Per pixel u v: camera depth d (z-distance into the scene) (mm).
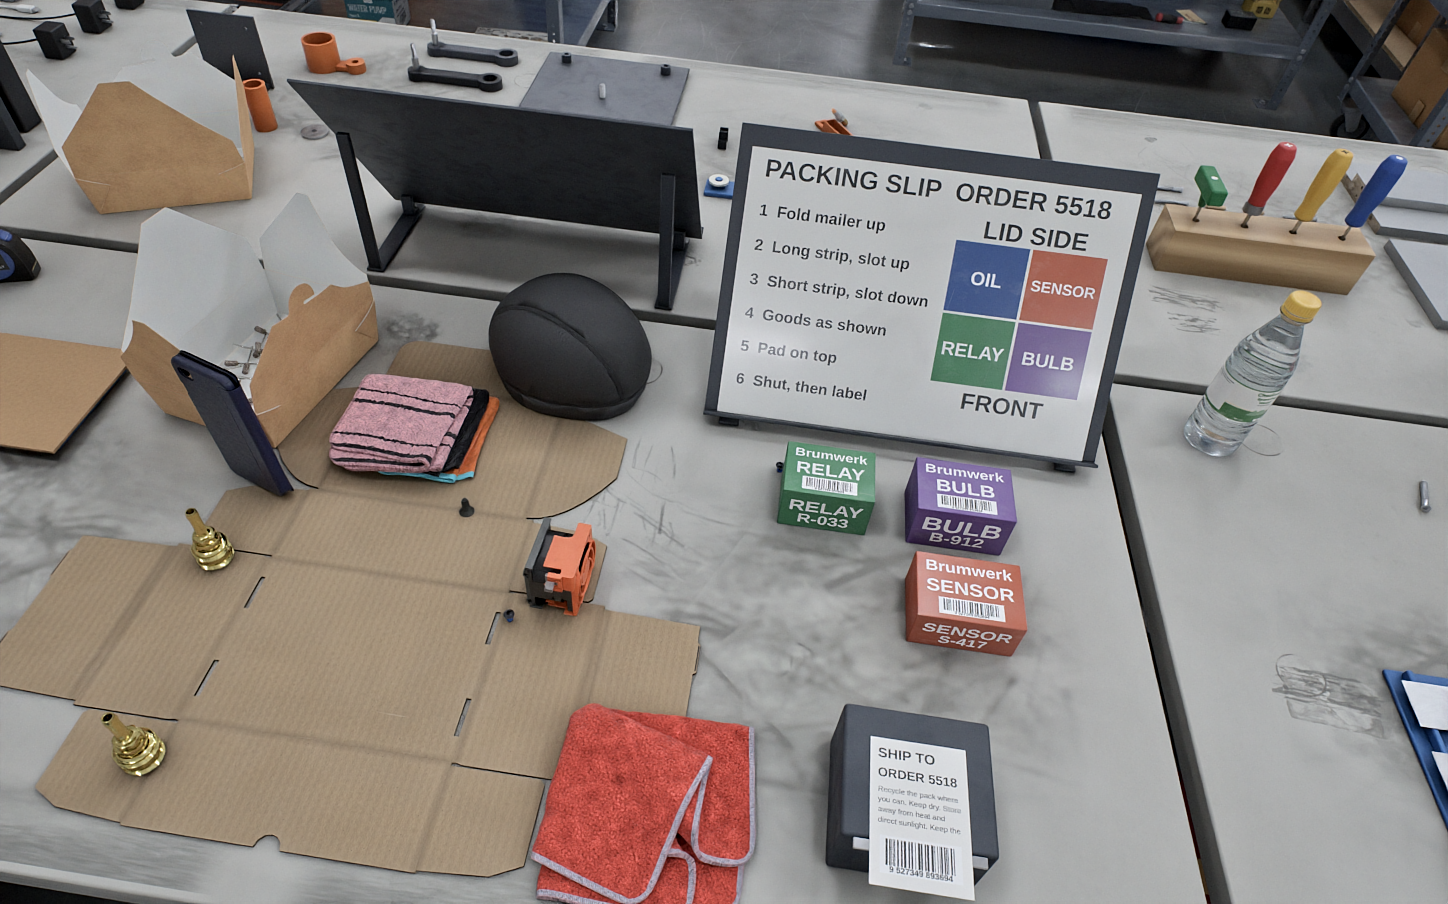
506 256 1265
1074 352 1022
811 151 997
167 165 1247
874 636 890
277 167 1380
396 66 1622
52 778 747
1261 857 769
